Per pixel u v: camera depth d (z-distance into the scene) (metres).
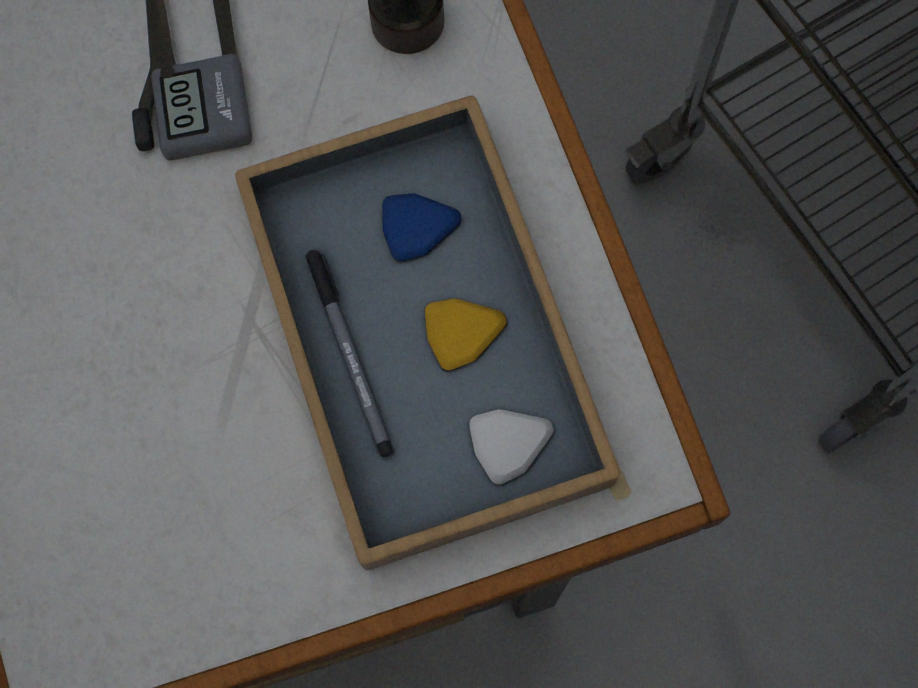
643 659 1.652
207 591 0.793
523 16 0.891
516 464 0.797
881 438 1.720
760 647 1.652
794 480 1.708
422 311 0.829
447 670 1.655
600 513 0.800
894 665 1.640
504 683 1.649
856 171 1.822
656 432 0.812
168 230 0.856
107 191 0.864
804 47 1.338
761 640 1.654
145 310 0.842
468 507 0.796
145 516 0.806
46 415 0.825
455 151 0.858
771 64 1.869
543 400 0.812
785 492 1.704
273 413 0.821
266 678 0.796
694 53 1.876
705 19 1.891
